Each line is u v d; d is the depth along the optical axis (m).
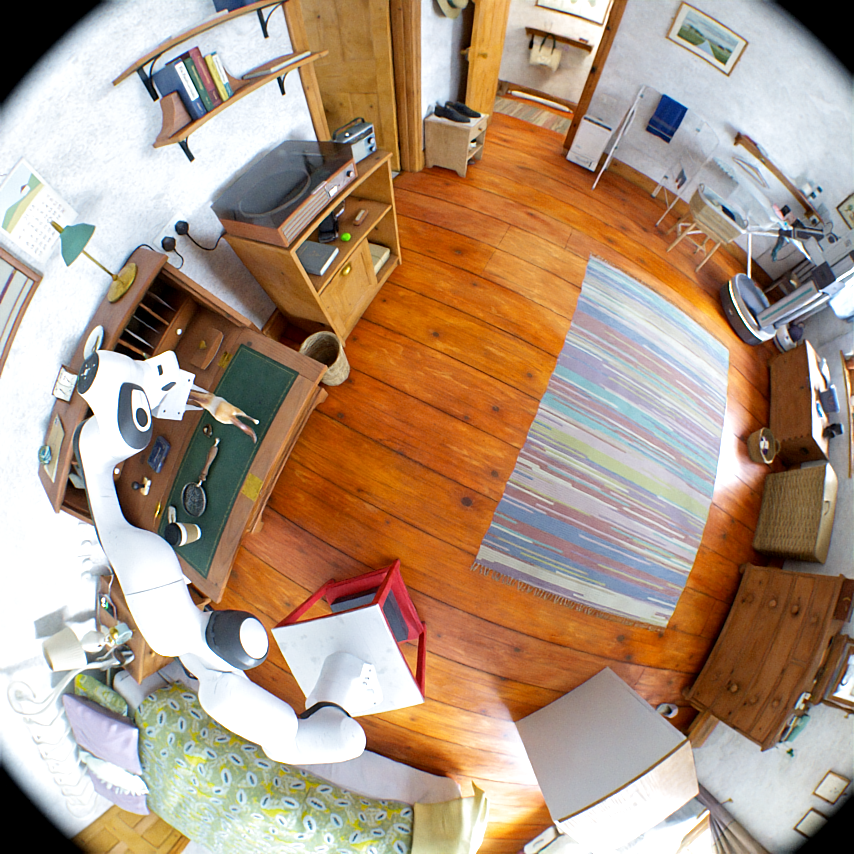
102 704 0.446
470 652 1.335
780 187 0.932
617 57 0.884
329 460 1.488
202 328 0.792
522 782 1.136
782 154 0.664
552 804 0.595
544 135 2.089
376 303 1.645
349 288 1.330
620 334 1.657
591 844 0.415
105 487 0.314
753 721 0.578
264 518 1.424
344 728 0.416
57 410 0.450
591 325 1.658
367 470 1.485
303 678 0.729
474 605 1.382
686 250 1.870
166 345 0.734
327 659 0.732
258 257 0.944
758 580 1.176
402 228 1.755
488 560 1.419
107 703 0.470
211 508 0.699
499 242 1.753
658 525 1.461
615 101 1.305
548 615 1.376
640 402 1.583
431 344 1.607
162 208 0.562
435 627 1.357
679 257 1.842
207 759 0.587
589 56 1.393
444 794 0.969
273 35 0.340
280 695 1.234
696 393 1.613
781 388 1.495
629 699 0.979
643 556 1.429
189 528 0.636
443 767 1.170
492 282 1.690
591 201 1.893
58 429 0.436
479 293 1.673
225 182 0.725
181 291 0.734
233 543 0.687
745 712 0.675
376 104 1.282
